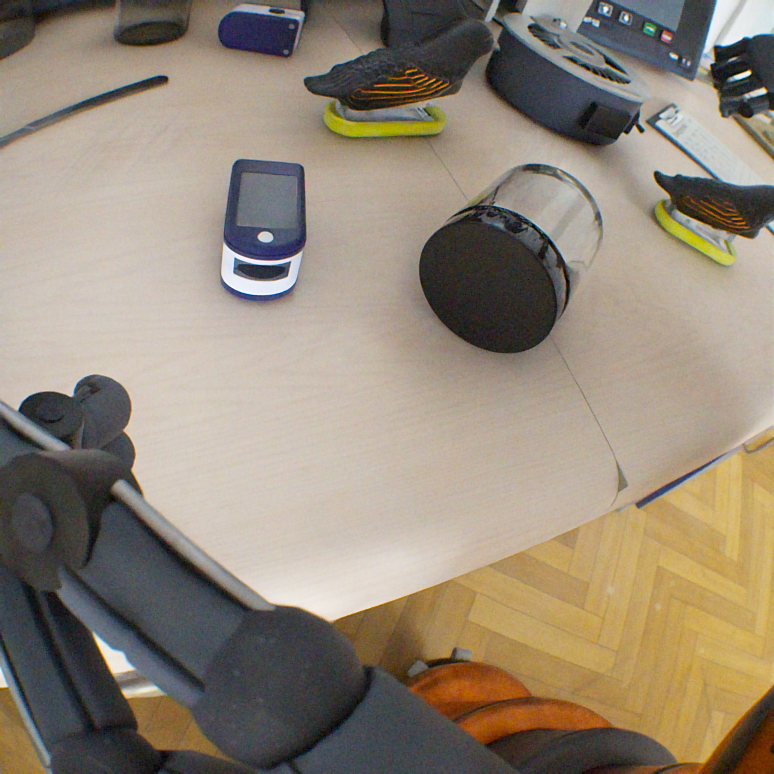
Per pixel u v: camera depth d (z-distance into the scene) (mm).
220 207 238
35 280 190
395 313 233
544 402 232
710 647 1235
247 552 165
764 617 1337
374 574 178
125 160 239
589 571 1266
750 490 1590
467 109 356
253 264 197
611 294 288
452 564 194
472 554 197
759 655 1259
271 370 202
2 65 264
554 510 211
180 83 287
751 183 500
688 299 315
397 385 215
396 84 265
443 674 806
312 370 207
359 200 266
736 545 1448
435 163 304
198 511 167
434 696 779
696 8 548
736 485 1579
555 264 193
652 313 292
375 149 295
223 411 188
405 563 183
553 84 340
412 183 286
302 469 186
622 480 225
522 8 371
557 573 1241
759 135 662
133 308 198
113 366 183
